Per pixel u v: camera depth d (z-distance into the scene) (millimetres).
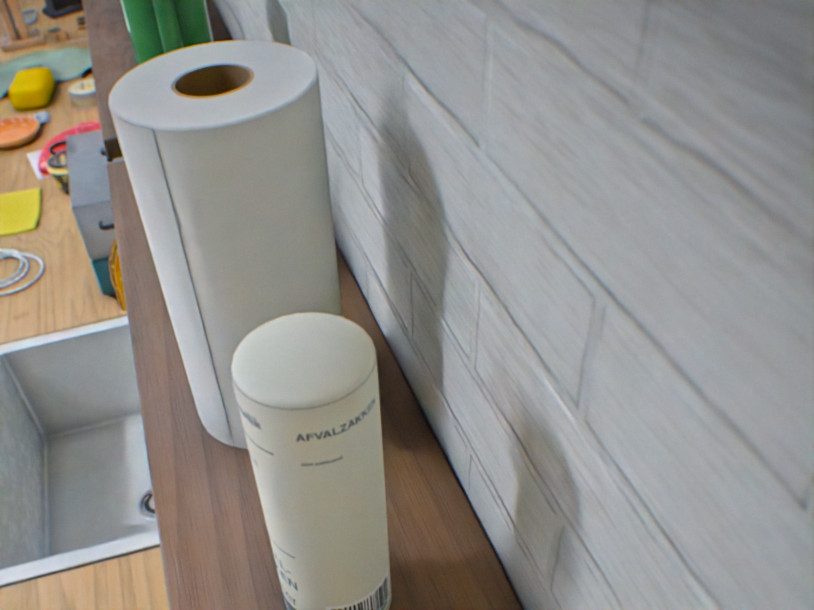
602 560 338
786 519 215
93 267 1576
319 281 490
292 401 320
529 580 440
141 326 680
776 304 198
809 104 173
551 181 298
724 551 247
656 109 225
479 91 342
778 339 200
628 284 263
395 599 470
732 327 217
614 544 323
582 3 249
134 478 1610
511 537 452
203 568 499
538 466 384
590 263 285
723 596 254
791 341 196
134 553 1194
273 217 439
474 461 486
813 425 196
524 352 365
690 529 263
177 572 499
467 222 395
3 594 1155
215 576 494
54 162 1933
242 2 953
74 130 2183
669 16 210
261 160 414
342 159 635
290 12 691
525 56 294
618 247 264
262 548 505
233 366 339
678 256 233
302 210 450
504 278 367
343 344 334
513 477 423
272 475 357
